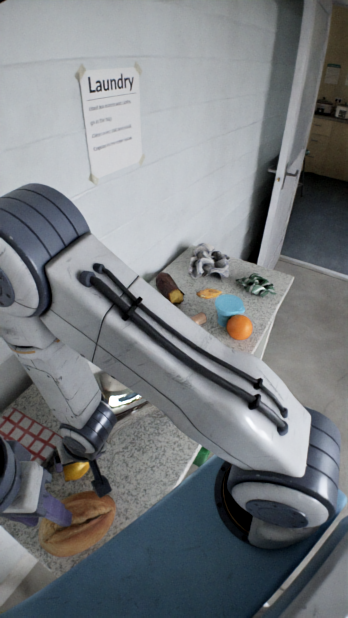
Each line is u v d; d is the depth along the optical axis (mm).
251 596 306
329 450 289
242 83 1255
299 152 2109
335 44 4102
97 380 597
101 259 248
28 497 234
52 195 239
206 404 246
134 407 628
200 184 1274
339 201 4142
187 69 904
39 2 449
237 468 297
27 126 558
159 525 362
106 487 484
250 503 285
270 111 1675
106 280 241
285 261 2933
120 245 961
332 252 3089
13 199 223
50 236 225
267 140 1812
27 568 1123
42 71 532
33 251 211
